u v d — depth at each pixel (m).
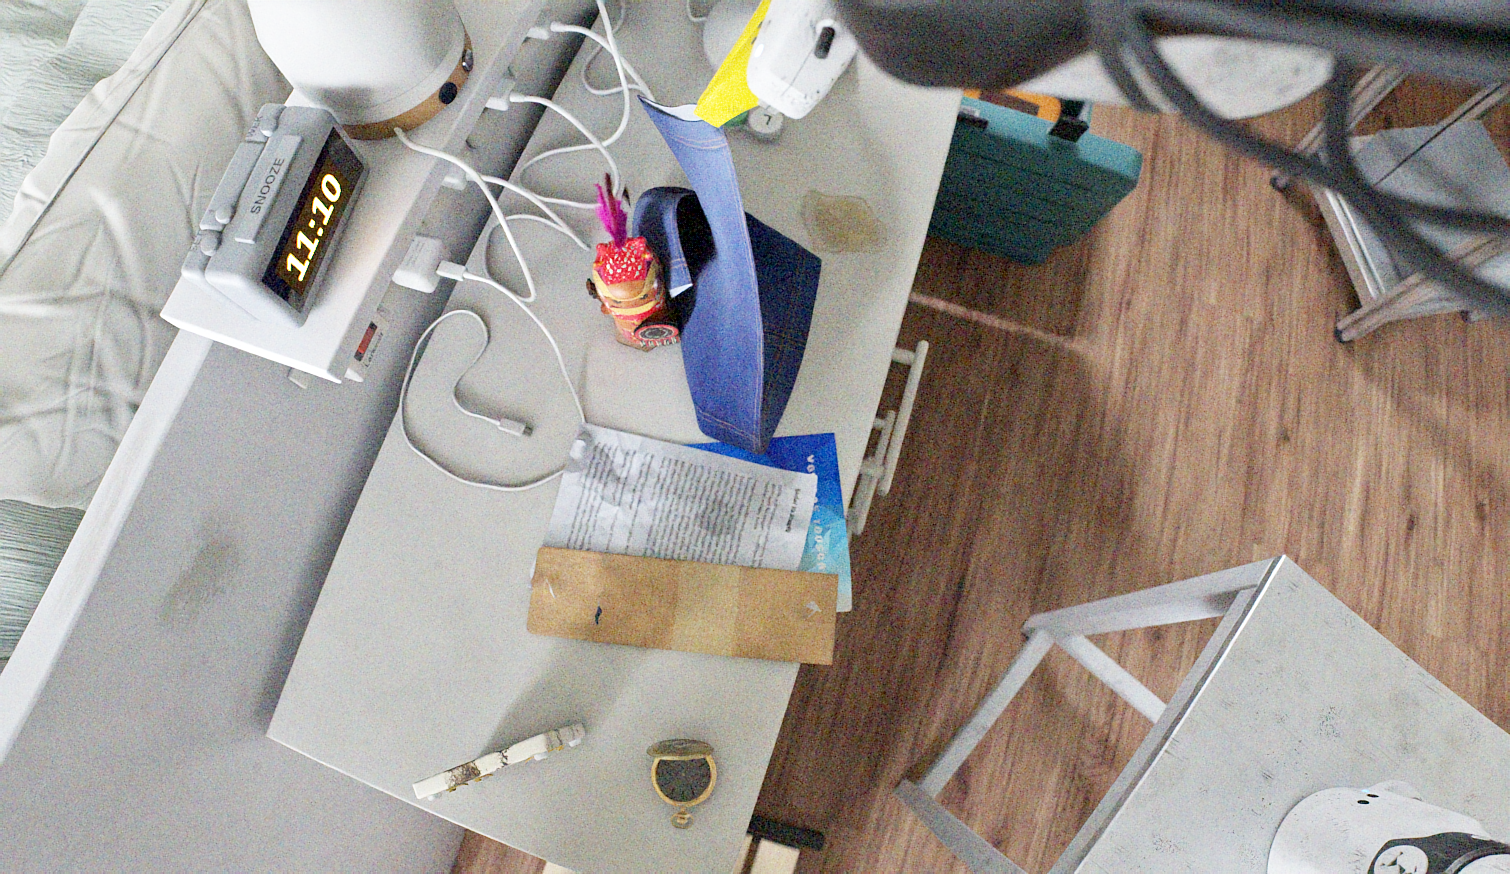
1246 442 1.416
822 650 0.610
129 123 0.456
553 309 0.707
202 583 0.512
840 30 0.309
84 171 0.441
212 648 0.539
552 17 0.654
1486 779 0.558
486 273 0.715
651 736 0.596
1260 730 0.576
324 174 0.422
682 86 0.781
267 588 0.590
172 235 0.494
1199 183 1.593
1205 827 0.556
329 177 0.427
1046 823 1.225
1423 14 0.092
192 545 0.495
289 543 0.605
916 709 1.290
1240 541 1.359
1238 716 0.581
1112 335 1.487
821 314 0.700
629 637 0.615
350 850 0.841
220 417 0.492
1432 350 1.466
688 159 0.522
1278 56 0.180
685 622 0.617
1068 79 0.168
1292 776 0.564
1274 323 1.490
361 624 0.625
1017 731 1.273
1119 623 0.943
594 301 0.709
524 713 0.602
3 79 0.939
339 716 0.602
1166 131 1.636
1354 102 1.311
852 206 0.733
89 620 0.423
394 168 0.476
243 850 0.632
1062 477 1.404
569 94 0.782
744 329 0.579
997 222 1.330
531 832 0.574
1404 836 0.470
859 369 0.684
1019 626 1.327
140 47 0.472
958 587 1.350
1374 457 1.400
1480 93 1.367
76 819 0.447
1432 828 0.472
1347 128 0.125
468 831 1.239
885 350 0.689
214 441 0.493
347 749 0.594
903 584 1.354
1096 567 1.353
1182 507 1.381
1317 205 1.576
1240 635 0.600
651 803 0.580
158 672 0.488
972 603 1.341
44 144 0.779
